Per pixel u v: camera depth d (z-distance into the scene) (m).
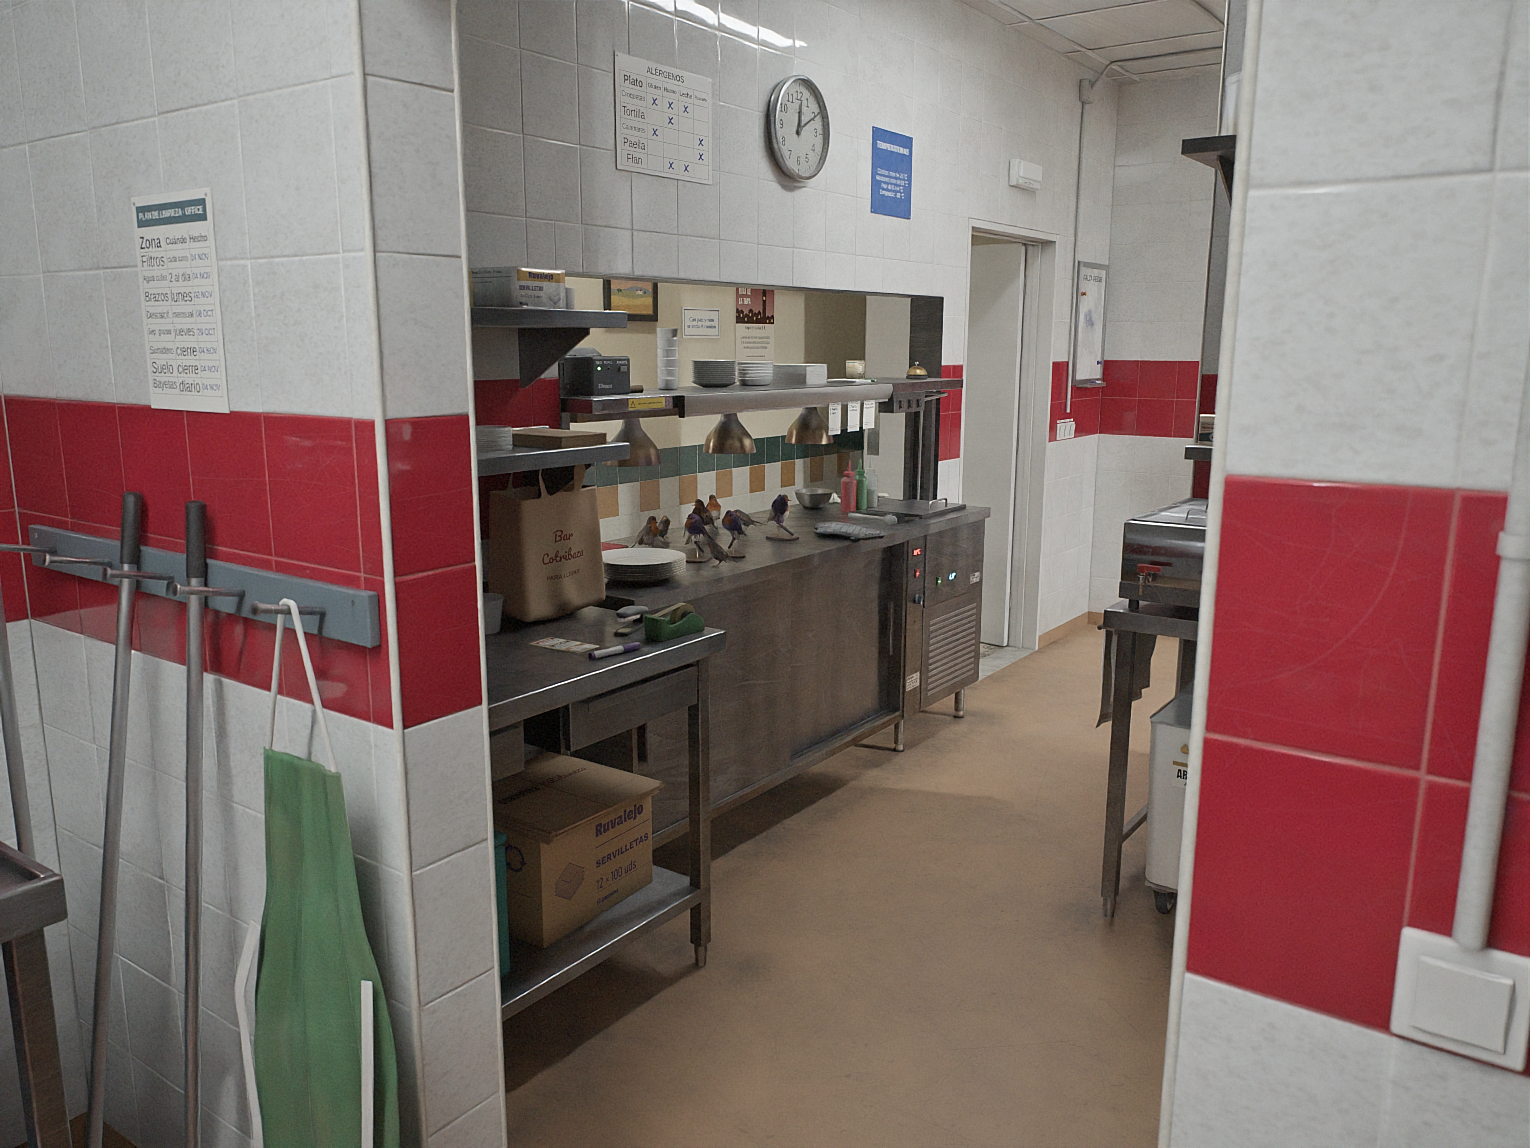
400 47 1.400
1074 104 5.654
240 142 1.518
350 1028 1.574
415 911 1.574
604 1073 2.559
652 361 5.658
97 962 1.829
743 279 3.712
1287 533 0.842
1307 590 0.840
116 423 1.824
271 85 1.459
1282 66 0.797
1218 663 0.886
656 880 2.988
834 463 7.093
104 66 1.681
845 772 4.350
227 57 1.504
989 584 6.125
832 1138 2.352
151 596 1.845
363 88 1.364
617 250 3.239
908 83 4.386
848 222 4.165
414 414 1.478
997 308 5.863
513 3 2.848
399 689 1.506
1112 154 6.129
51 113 1.791
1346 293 0.796
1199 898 0.923
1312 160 0.795
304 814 1.543
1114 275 6.258
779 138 3.708
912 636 4.419
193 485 1.718
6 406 2.044
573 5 3.005
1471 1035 0.810
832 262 4.113
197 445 1.694
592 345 5.316
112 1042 2.207
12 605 2.100
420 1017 1.602
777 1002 2.835
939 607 4.584
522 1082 2.528
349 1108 1.592
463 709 1.601
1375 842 0.840
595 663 2.553
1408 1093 0.853
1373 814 0.838
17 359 1.990
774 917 3.254
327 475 1.518
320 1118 1.601
